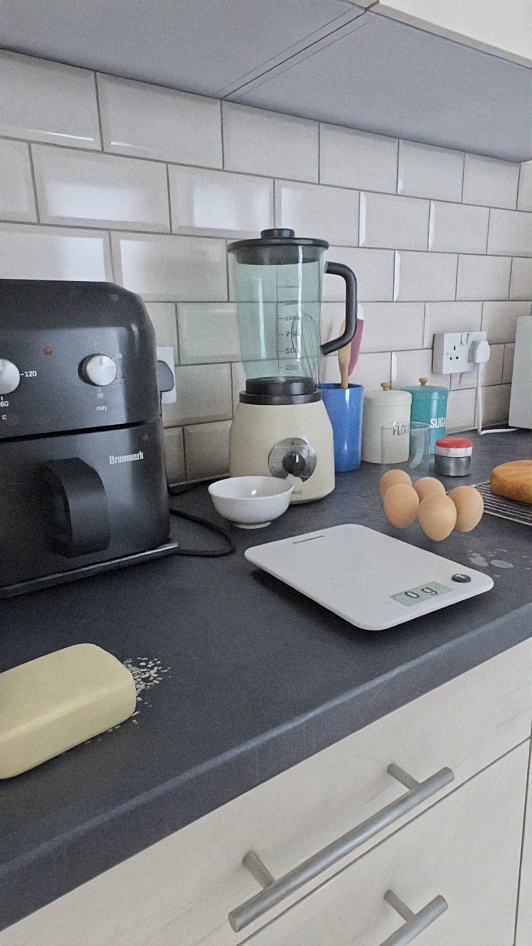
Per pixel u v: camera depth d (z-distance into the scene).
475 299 1.392
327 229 1.107
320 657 0.492
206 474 1.057
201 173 0.946
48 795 0.356
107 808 0.346
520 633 0.574
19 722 0.369
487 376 1.470
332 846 0.444
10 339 0.537
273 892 0.411
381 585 0.580
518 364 1.390
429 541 0.742
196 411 1.020
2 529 0.564
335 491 0.969
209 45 0.765
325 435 0.895
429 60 0.826
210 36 0.741
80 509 0.531
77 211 0.849
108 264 0.890
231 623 0.551
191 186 0.939
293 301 0.831
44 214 0.827
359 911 0.540
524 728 0.657
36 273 0.834
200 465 1.045
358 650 0.501
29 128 0.797
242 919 0.395
